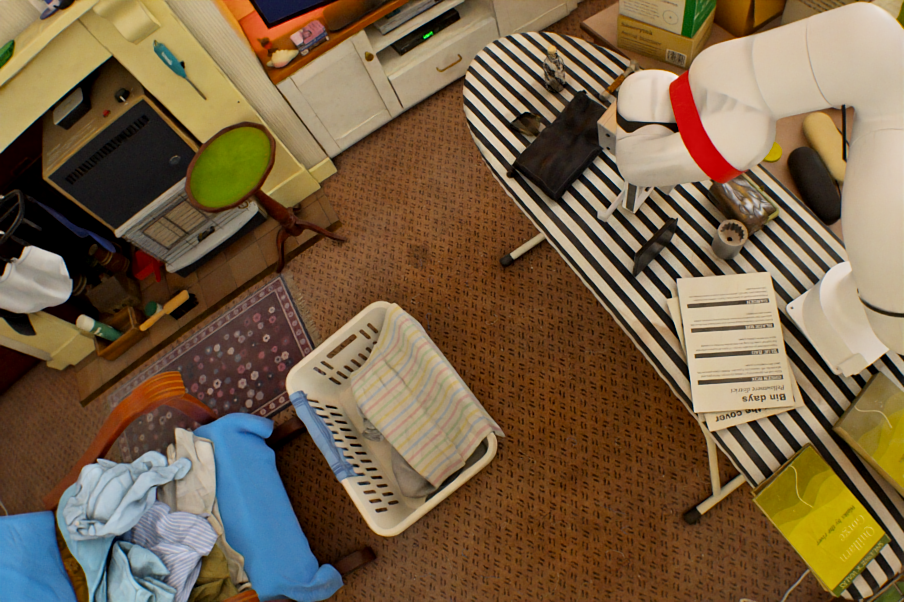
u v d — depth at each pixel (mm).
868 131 353
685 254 796
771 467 649
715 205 813
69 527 1060
